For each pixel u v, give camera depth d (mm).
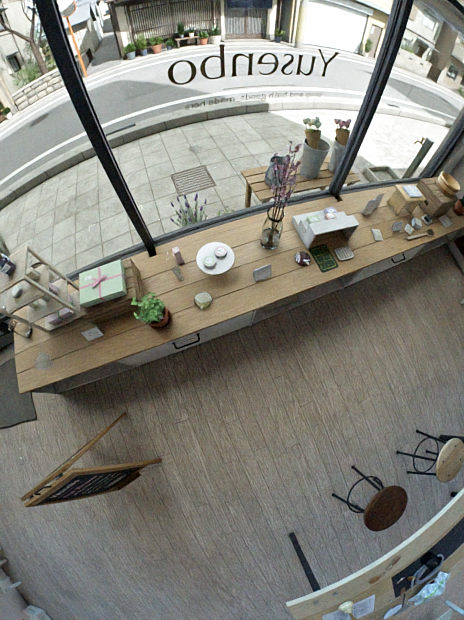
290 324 1707
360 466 1330
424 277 1843
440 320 1693
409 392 1497
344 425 1447
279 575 1020
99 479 883
